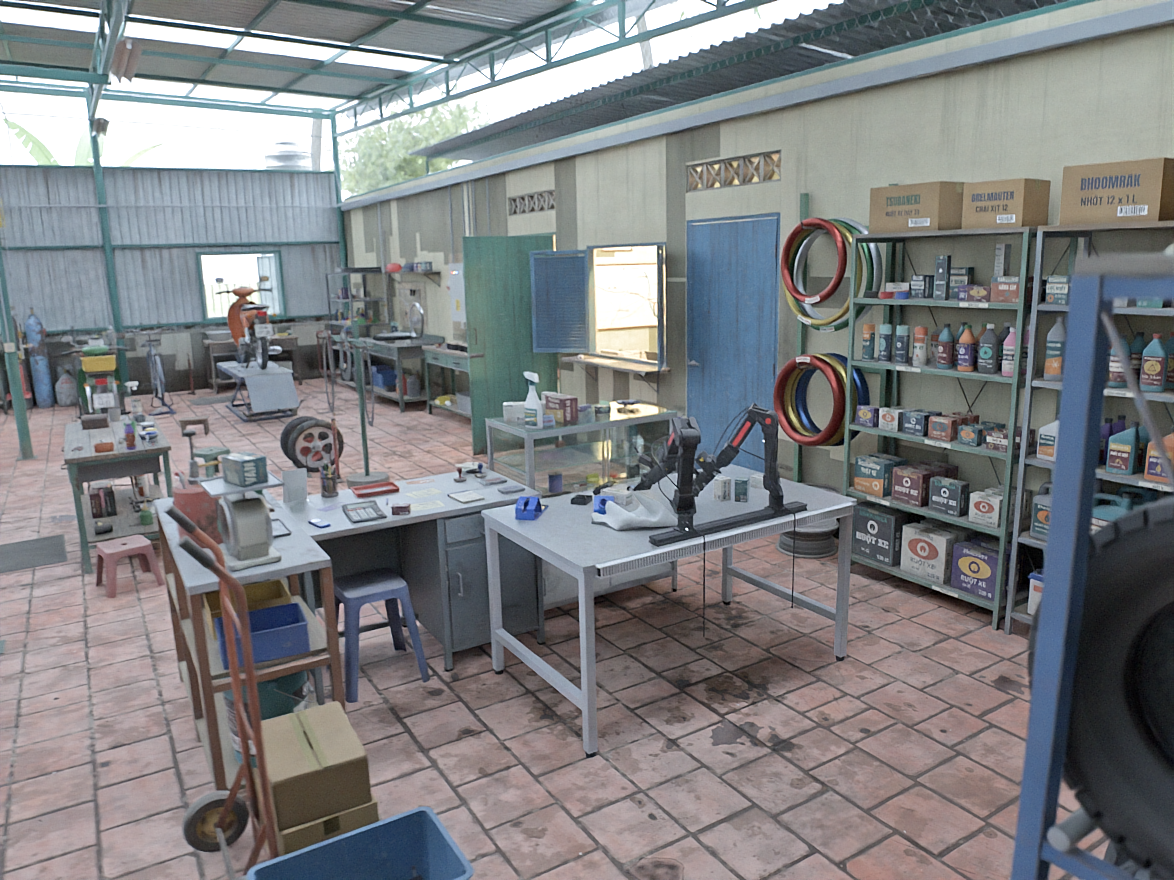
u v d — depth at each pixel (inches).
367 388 458.07
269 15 309.36
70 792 115.21
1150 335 144.18
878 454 187.09
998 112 162.37
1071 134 151.04
